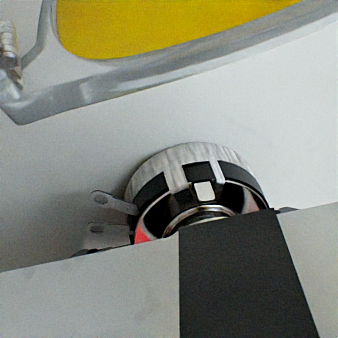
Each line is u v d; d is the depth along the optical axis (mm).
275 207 154
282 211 141
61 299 82
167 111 133
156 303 77
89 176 139
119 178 140
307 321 64
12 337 77
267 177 148
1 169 133
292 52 130
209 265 79
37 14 116
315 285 73
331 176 151
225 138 139
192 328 68
